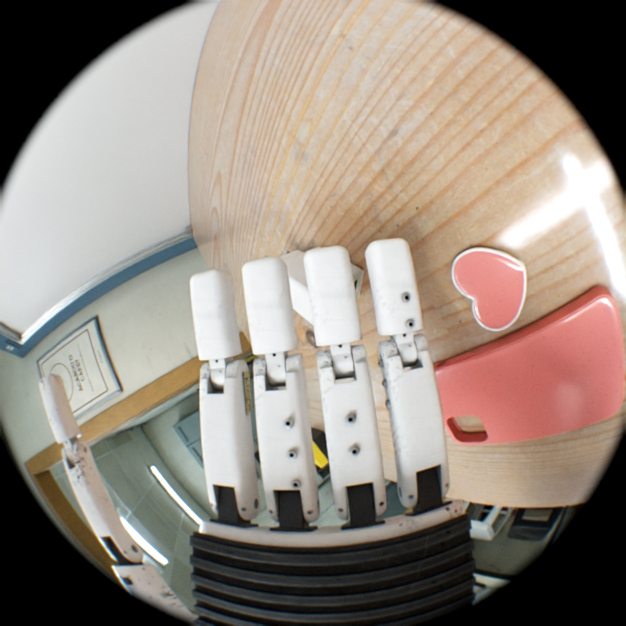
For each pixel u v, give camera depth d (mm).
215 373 68
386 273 64
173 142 306
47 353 440
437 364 138
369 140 103
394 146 95
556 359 59
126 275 675
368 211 133
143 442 2379
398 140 91
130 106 161
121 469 1390
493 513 586
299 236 203
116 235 400
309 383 362
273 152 170
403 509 1662
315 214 172
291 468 52
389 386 61
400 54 51
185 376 704
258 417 60
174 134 289
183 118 267
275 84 119
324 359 66
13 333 197
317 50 76
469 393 114
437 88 55
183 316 778
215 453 56
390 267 64
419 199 102
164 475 2268
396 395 58
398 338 65
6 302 143
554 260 56
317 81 96
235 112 176
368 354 202
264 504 2899
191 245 828
